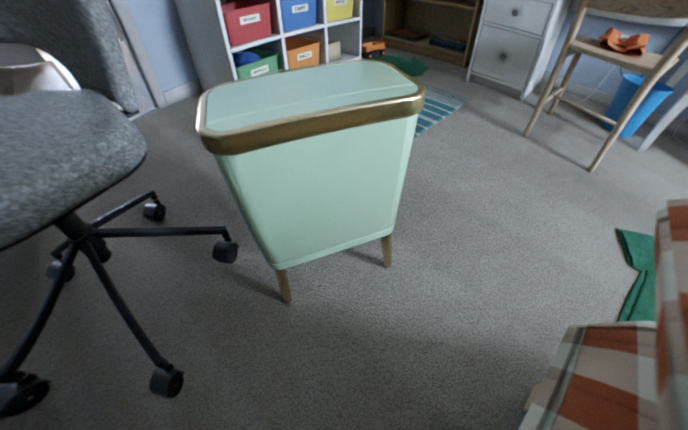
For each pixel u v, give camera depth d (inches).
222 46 45.52
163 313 25.83
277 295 27.78
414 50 82.66
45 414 18.60
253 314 26.30
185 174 41.37
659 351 4.08
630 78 49.20
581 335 9.02
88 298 26.24
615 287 27.47
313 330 25.37
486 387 21.57
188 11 46.64
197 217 35.07
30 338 17.93
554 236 32.89
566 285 28.05
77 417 18.51
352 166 17.20
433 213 35.61
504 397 20.87
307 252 22.24
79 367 21.18
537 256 30.86
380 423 19.98
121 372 21.34
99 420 18.48
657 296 5.02
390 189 20.41
